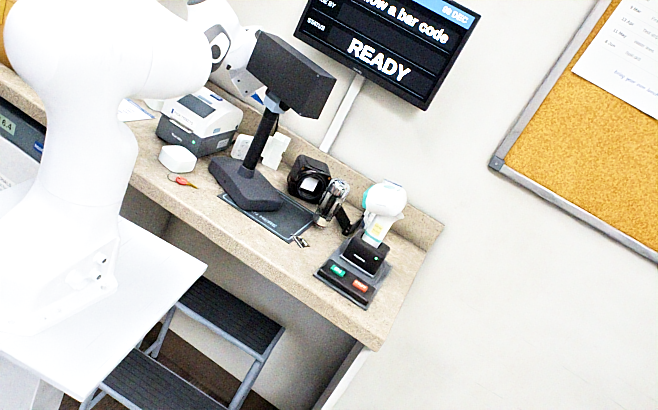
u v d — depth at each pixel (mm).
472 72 1258
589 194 1223
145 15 596
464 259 1391
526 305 1363
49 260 635
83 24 519
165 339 1873
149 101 1385
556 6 1157
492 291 1386
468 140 1304
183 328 1832
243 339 1462
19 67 520
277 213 1202
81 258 668
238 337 1459
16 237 632
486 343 1432
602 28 1121
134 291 767
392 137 1373
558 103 1195
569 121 1197
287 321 1659
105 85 559
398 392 1579
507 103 1248
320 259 1117
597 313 1303
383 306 1070
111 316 708
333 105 1409
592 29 1132
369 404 1629
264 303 1673
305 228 1202
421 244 1403
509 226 1324
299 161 1315
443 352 1487
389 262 1252
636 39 1107
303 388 1708
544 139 1227
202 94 1268
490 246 1356
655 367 1287
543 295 1340
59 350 627
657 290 1238
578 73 1159
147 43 582
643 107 1132
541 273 1327
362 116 1388
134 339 692
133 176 1089
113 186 663
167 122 1232
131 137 665
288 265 1040
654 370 1290
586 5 1136
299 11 1374
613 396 1344
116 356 657
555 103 1198
